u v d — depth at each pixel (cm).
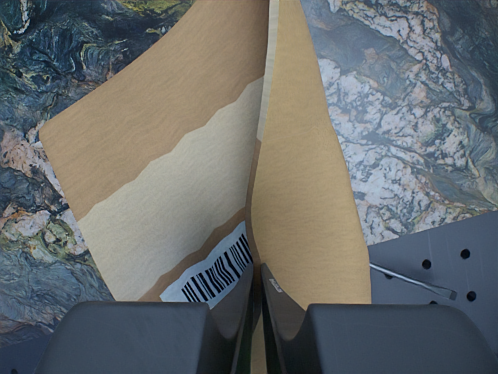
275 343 6.7
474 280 17.1
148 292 13.6
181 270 13.9
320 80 12.5
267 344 10.0
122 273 13.4
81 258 19.2
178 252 13.8
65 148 14.9
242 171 14.7
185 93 15.9
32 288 19.7
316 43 16.3
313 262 14.3
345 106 16.6
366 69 16.2
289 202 13.3
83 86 17.8
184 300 14.0
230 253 14.2
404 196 16.9
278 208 13.3
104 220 13.9
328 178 13.4
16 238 19.4
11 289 19.9
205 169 14.7
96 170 14.6
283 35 9.7
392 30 15.9
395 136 16.5
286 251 14.3
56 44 17.6
